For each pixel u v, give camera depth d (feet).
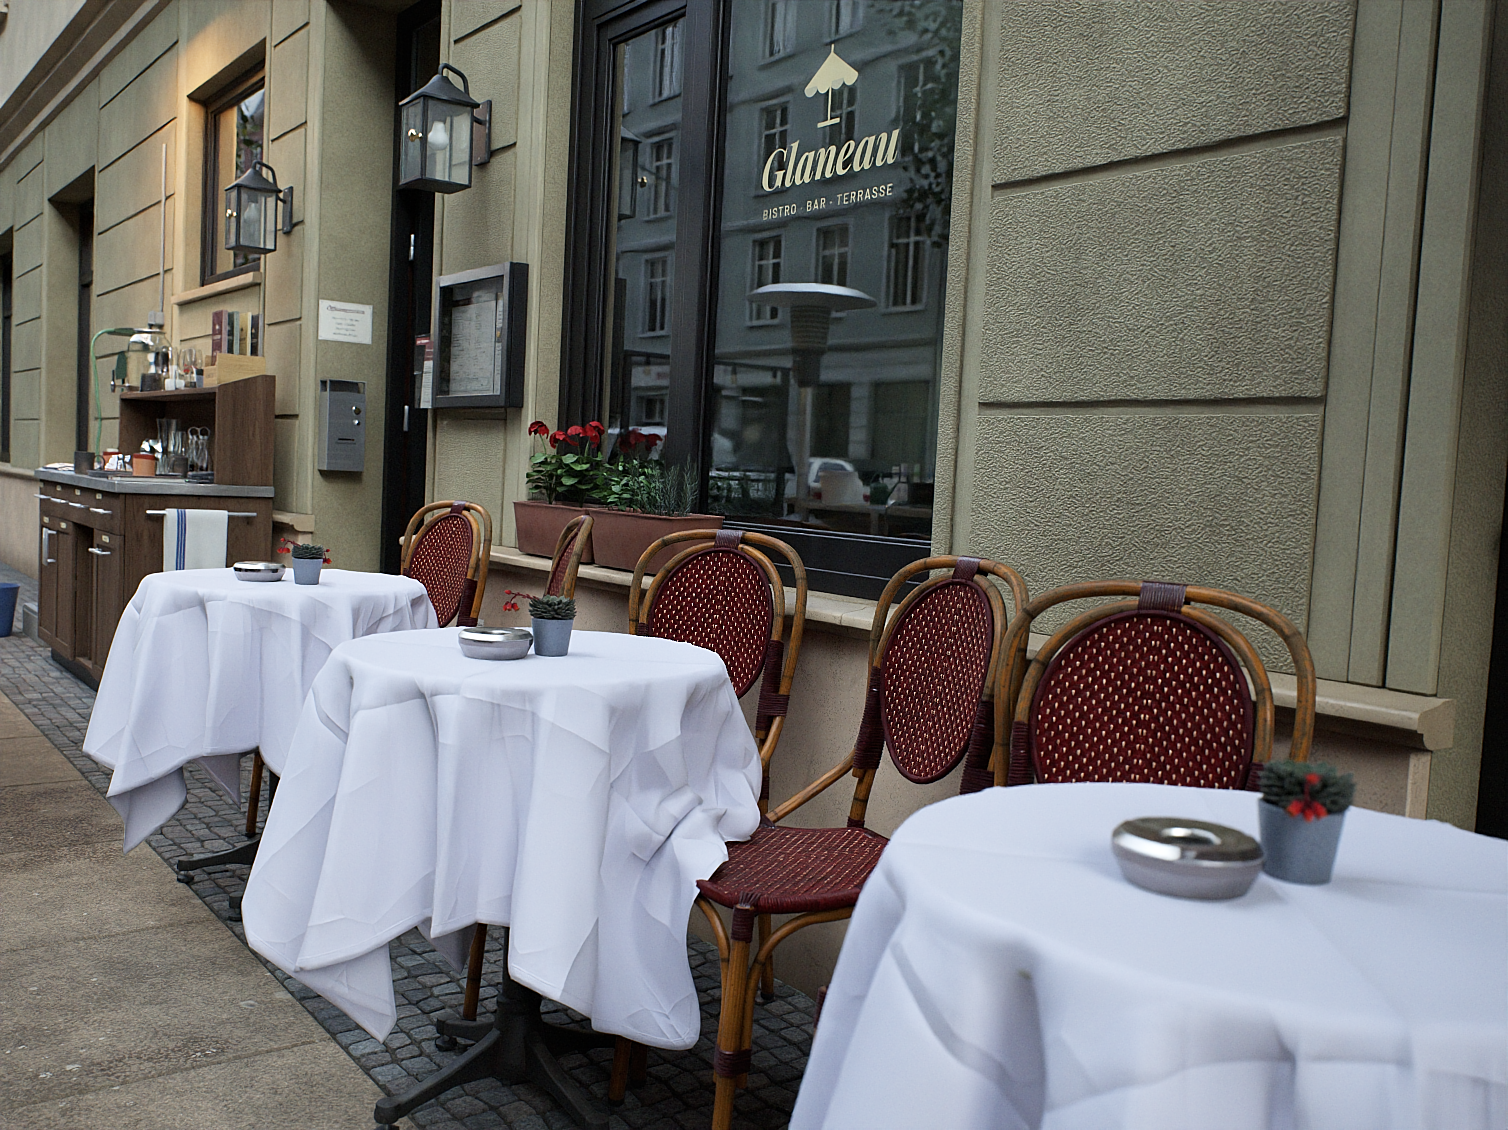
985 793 4.290
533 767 6.072
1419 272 5.769
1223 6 6.448
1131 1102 2.662
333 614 9.514
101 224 26.831
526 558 11.757
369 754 6.149
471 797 6.084
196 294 20.708
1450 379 5.597
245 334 17.230
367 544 17.529
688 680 6.501
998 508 7.609
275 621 9.393
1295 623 6.150
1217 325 6.476
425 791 6.230
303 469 17.155
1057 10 7.265
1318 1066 2.598
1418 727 5.470
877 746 7.476
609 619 10.867
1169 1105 2.691
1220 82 6.462
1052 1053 2.845
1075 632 5.946
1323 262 6.040
